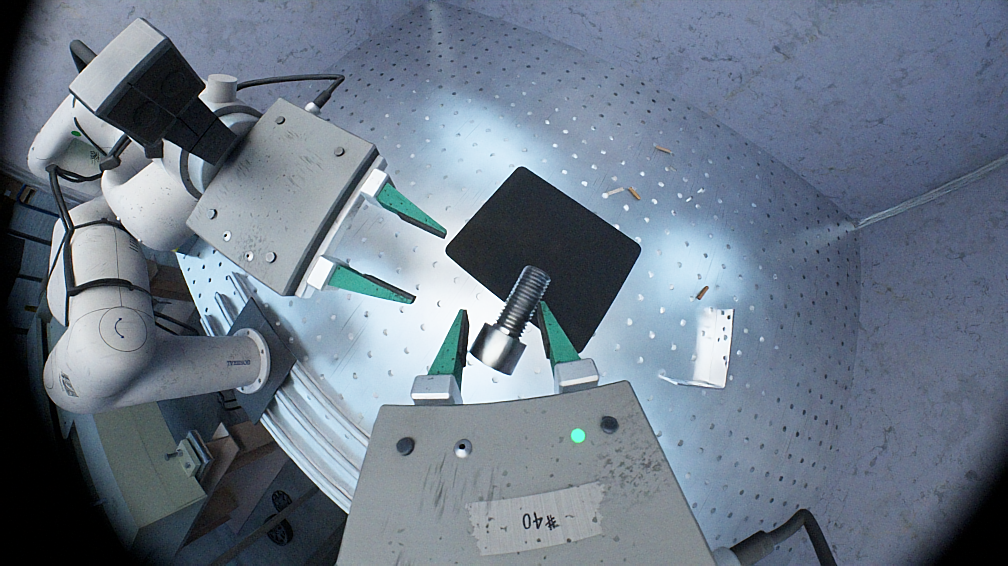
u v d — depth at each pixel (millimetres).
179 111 66
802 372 368
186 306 920
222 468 428
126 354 86
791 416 329
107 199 78
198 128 80
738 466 296
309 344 356
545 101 625
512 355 129
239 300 365
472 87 634
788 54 409
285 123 126
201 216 92
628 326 415
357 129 560
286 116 128
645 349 399
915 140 299
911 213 366
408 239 458
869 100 339
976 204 195
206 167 94
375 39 725
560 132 585
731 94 569
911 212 367
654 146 588
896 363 265
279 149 121
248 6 368
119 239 122
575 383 94
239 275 384
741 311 429
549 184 521
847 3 261
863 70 314
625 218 503
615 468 58
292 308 379
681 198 531
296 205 116
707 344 402
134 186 89
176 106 63
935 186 301
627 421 73
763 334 408
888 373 272
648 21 554
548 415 77
